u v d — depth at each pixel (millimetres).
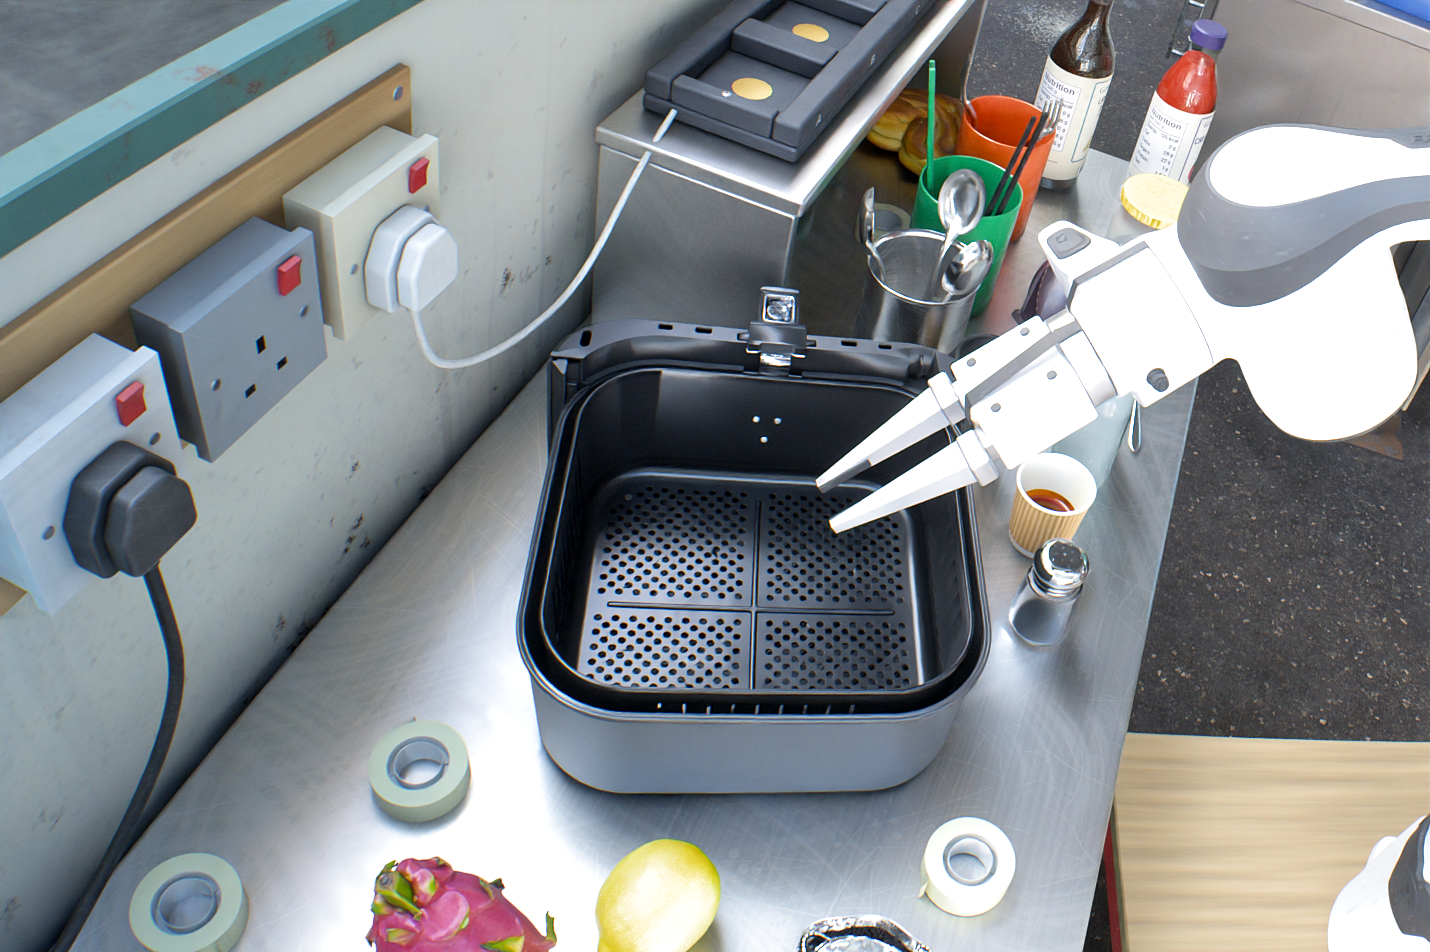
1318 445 2410
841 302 1063
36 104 1874
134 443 421
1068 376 646
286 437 588
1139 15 3874
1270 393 615
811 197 863
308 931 505
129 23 2151
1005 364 658
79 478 389
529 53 739
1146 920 800
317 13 517
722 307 902
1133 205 1160
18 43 1974
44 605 386
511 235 792
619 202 820
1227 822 890
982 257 898
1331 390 599
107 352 416
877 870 655
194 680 547
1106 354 655
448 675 652
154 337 444
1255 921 825
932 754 706
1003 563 884
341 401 635
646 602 731
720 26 942
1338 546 2186
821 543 822
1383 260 588
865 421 850
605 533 762
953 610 735
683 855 571
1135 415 1058
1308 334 575
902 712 661
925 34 1118
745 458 838
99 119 409
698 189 851
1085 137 1305
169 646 452
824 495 858
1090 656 840
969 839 674
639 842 617
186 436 474
